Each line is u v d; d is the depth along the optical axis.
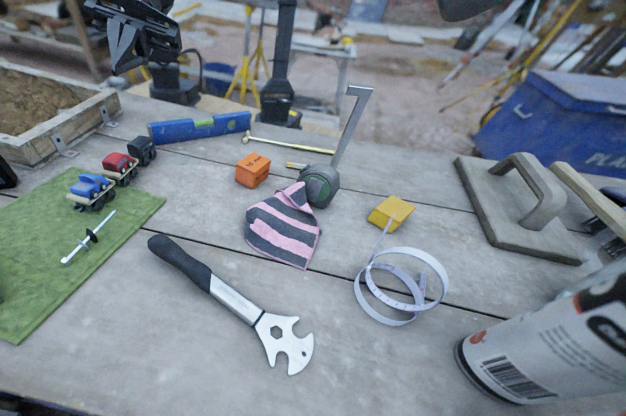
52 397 0.246
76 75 2.696
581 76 1.891
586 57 3.308
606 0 2.939
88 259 0.342
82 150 0.511
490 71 4.019
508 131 1.986
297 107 2.550
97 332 0.285
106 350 0.274
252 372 0.271
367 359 0.292
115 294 0.316
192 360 0.274
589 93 1.659
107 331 0.287
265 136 0.627
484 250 0.424
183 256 0.327
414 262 0.395
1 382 0.252
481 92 3.393
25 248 0.345
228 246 0.383
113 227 0.382
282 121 0.825
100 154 0.509
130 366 0.266
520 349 0.243
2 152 0.441
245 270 0.356
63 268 0.330
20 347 0.272
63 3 3.082
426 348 0.308
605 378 0.206
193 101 1.036
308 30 4.989
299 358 0.282
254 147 0.587
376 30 5.282
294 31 5.015
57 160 0.482
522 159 0.490
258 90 2.892
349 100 2.989
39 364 0.263
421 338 0.315
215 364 0.273
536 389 0.244
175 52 0.458
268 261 0.370
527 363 0.240
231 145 0.584
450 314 0.341
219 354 0.280
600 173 1.851
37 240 0.355
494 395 0.276
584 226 0.484
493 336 0.268
